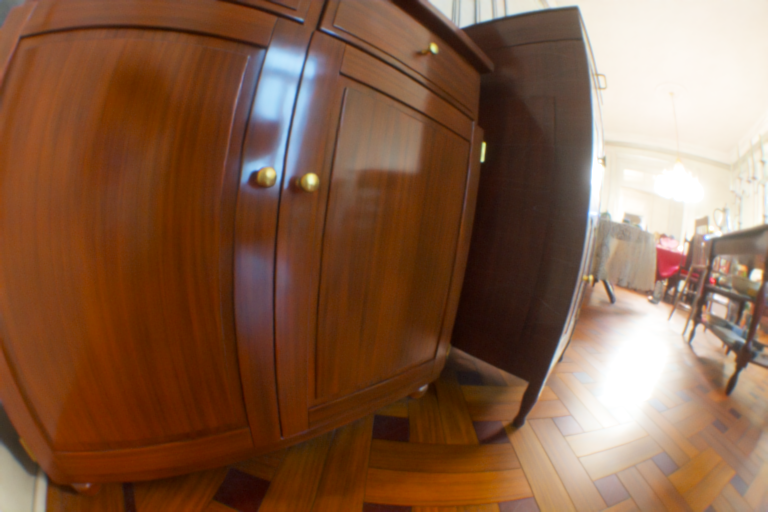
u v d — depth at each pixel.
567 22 0.324
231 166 0.217
